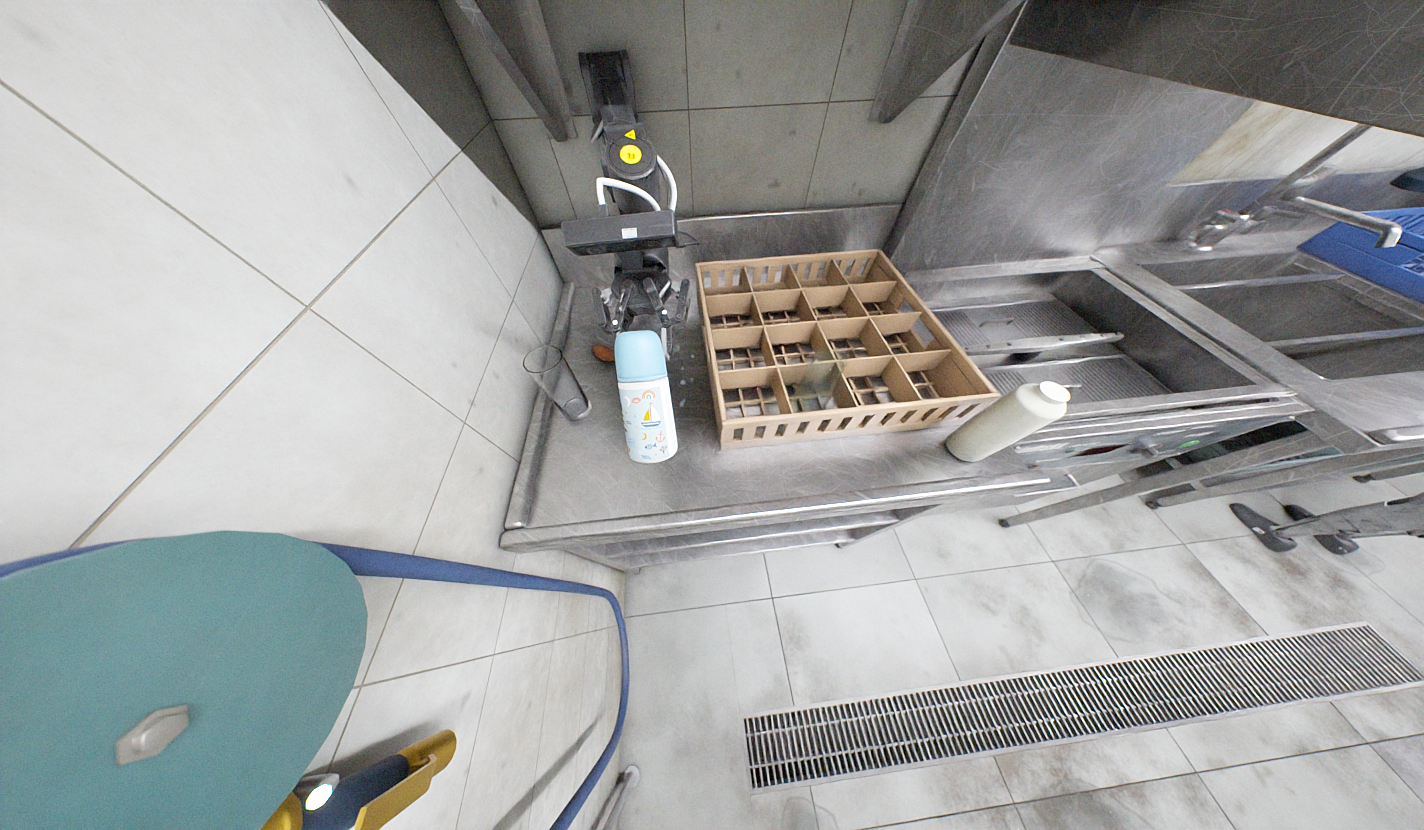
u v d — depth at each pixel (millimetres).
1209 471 752
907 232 786
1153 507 1313
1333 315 865
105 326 172
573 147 631
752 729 1056
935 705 991
